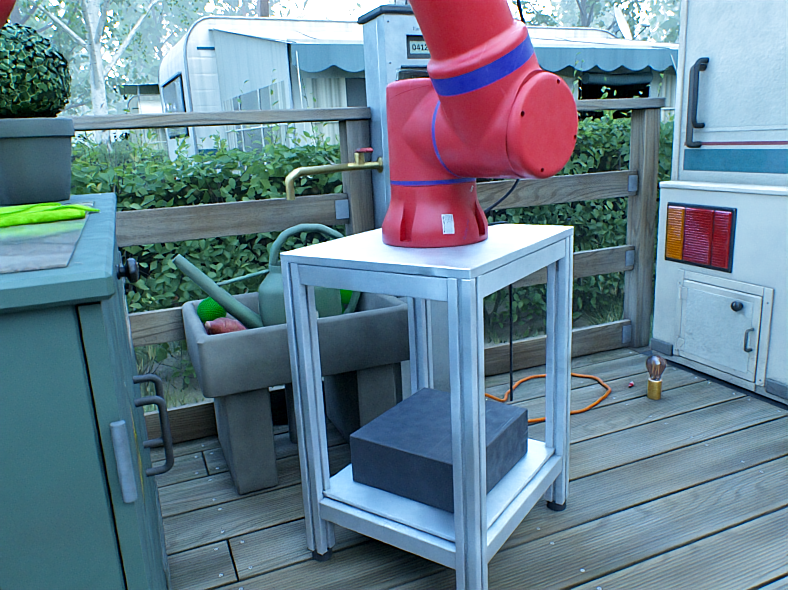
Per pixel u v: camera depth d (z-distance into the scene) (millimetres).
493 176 1027
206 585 1222
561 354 1307
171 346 4133
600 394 1999
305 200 1807
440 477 1148
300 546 1325
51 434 435
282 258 1134
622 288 4391
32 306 405
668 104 6029
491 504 1176
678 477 1511
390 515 1158
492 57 890
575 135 1005
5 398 420
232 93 6027
